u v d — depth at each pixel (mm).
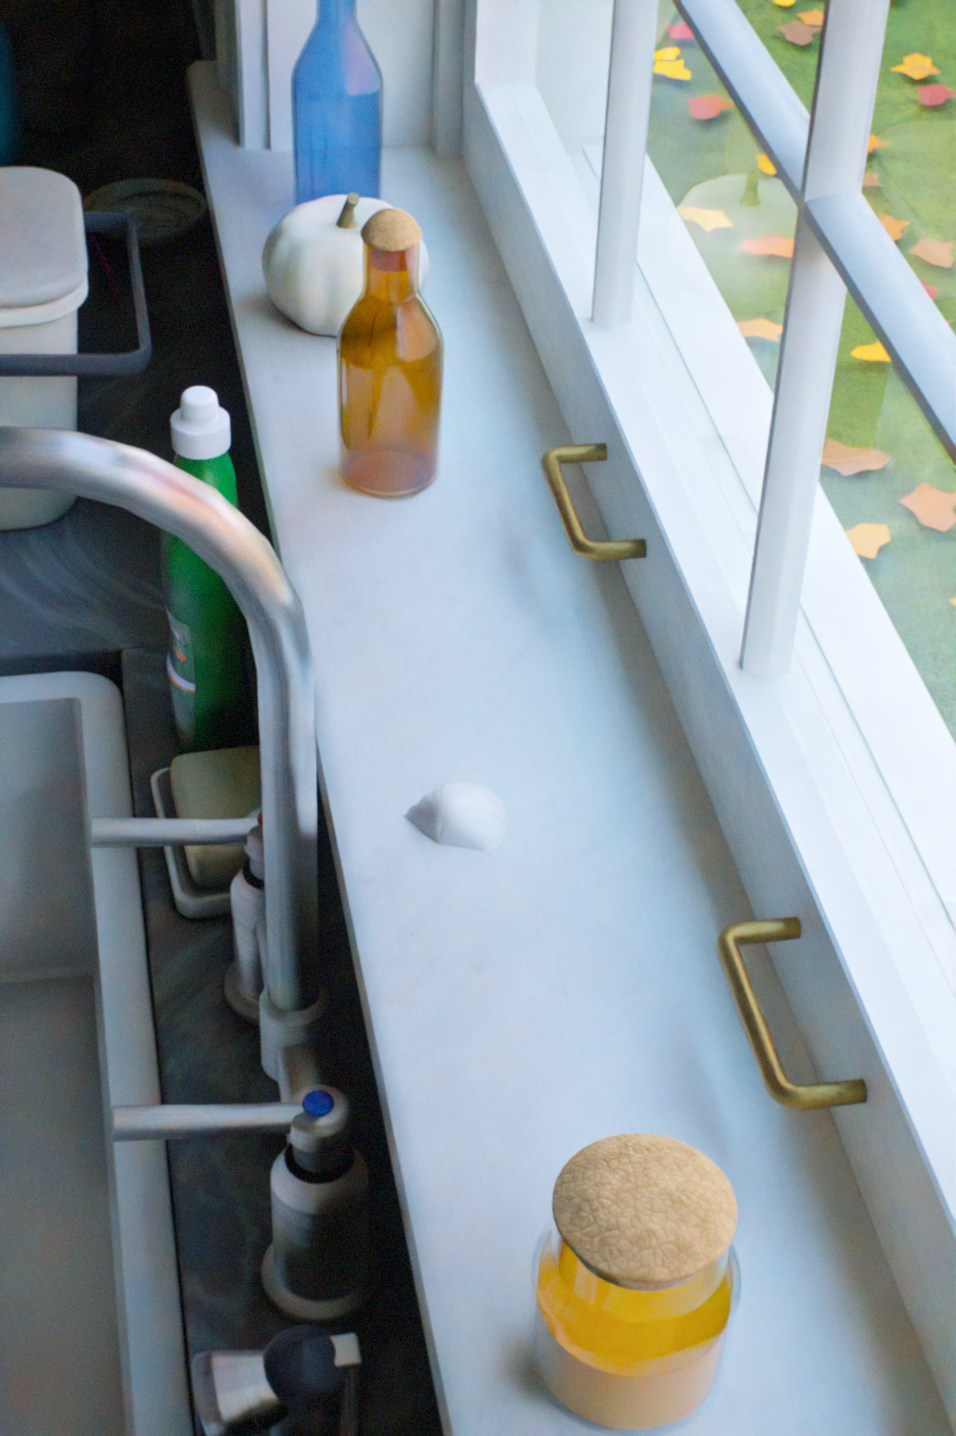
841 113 813
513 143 1356
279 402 1260
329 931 1212
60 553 1466
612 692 1073
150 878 1239
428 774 1024
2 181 1465
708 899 968
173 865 1224
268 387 1271
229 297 1362
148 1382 1011
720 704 980
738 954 879
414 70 1477
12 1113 1417
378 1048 904
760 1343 798
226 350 1665
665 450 1105
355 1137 1105
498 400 1268
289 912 1006
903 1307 815
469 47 1430
